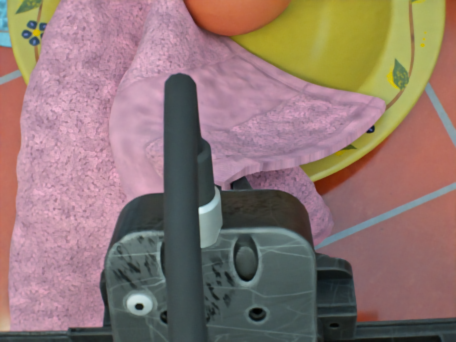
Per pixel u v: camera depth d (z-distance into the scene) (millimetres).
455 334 298
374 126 426
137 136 383
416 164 470
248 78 444
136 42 435
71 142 404
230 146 381
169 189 159
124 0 433
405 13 437
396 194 468
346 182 469
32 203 408
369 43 453
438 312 458
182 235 153
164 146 165
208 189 196
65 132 404
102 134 407
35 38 429
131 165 386
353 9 466
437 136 472
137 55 411
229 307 214
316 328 216
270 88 442
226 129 404
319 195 433
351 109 419
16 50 427
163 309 214
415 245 463
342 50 464
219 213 203
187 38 419
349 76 453
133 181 391
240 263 212
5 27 485
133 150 381
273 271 210
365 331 302
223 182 345
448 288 459
